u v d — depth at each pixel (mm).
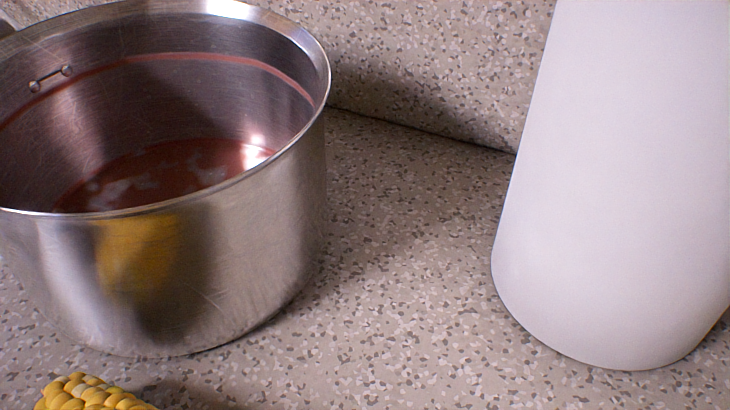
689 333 214
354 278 266
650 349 218
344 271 269
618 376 230
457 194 308
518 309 243
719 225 169
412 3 295
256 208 199
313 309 253
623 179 171
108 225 175
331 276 266
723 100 142
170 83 303
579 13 164
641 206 173
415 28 304
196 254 195
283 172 202
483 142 334
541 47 282
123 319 210
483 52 296
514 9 275
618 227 182
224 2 273
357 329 245
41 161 276
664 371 231
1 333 242
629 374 230
